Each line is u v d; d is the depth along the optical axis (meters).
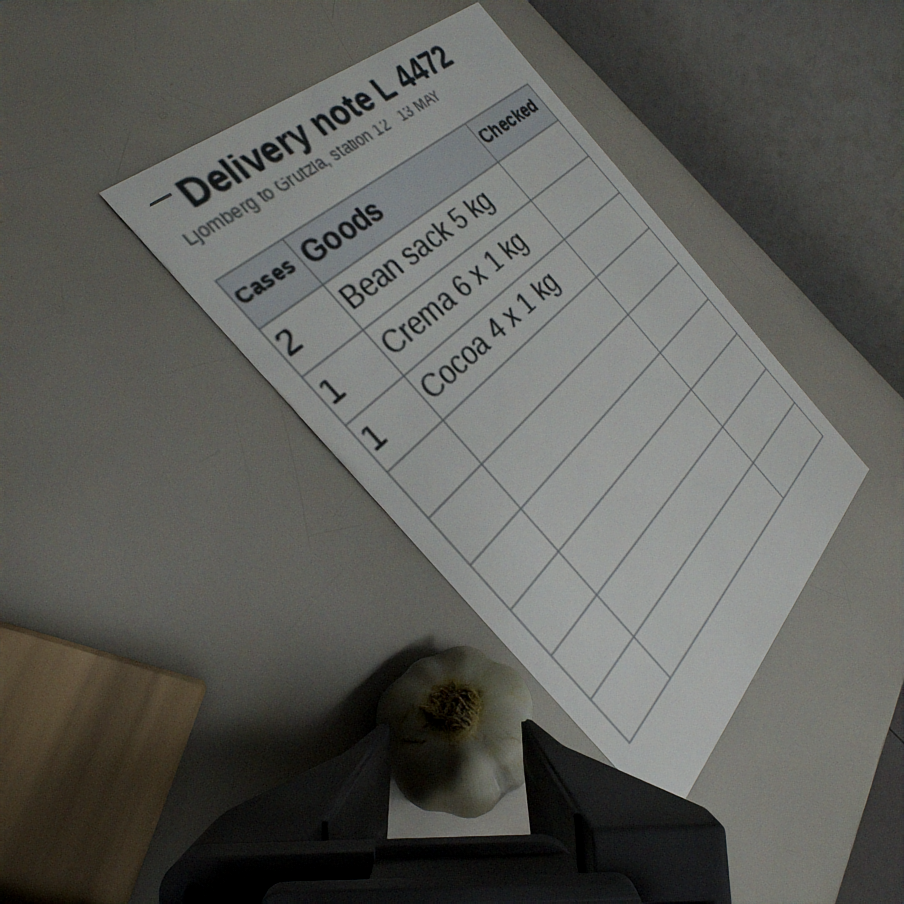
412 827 0.231
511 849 0.109
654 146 0.373
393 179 0.299
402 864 0.106
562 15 0.393
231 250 0.260
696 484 0.320
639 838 0.113
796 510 0.341
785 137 0.372
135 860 0.189
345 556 0.247
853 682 0.326
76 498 0.218
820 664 0.321
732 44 0.356
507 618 0.265
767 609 0.316
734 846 0.277
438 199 0.306
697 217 0.372
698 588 0.304
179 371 0.241
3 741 0.185
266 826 0.120
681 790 0.274
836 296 0.415
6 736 0.185
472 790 0.203
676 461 0.319
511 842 0.109
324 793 0.135
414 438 0.269
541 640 0.268
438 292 0.292
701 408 0.334
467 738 0.209
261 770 0.218
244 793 0.214
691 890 0.112
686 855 0.112
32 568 0.208
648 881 0.112
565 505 0.289
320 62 0.301
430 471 0.268
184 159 0.263
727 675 0.298
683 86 0.383
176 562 0.225
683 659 0.291
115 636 0.212
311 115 0.291
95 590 0.213
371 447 0.261
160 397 0.237
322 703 0.230
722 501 0.324
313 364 0.261
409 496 0.262
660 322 0.339
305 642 0.234
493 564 0.268
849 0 0.318
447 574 0.260
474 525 0.269
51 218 0.238
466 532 0.267
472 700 0.216
